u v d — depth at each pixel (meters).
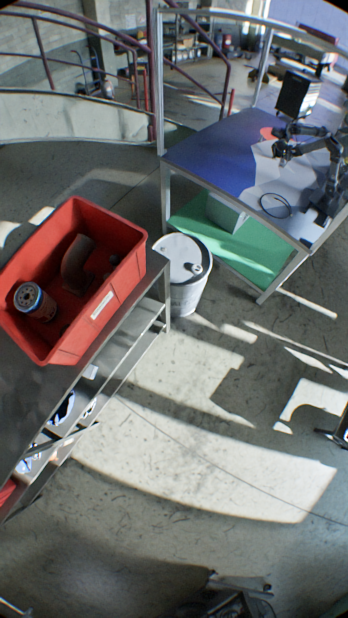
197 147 1.348
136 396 1.742
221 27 3.423
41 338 0.751
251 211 1.211
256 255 1.848
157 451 1.614
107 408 1.710
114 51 2.687
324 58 3.505
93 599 1.035
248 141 1.396
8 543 1.202
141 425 1.675
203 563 1.263
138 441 1.636
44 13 1.146
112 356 1.161
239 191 1.220
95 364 1.147
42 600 0.920
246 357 1.835
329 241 2.202
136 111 1.160
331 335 1.886
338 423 1.390
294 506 1.422
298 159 1.360
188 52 3.915
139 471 1.561
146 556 1.292
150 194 2.335
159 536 1.370
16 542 1.224
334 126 3.205
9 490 0.838
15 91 0.529
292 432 1.640
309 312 1.952
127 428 1.666
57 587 1.054
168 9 0.399
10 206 2.346
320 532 1.290
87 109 0.892
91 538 1.335
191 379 1.785
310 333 1.893
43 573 1.112
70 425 1.050
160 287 1.074
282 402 1.720
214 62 4.219
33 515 1.366
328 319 1.932
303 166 1.336
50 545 1.266
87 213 0.740
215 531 1.382
